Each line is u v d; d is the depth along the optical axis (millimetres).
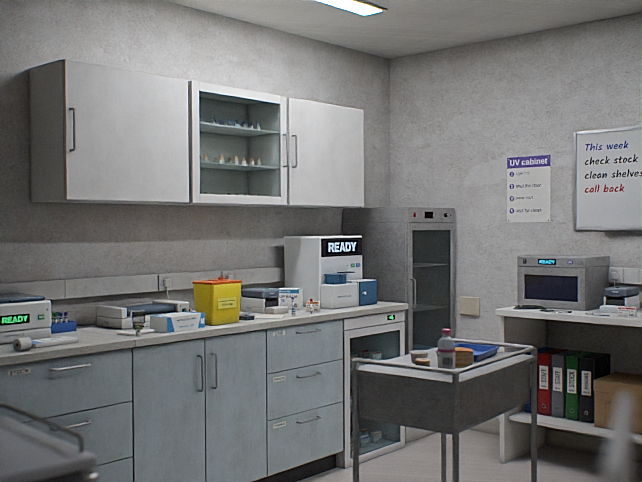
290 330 4072
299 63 4969
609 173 4594
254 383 3884
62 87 3410
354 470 2780
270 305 4317
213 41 4440
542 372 4541
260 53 4714
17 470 1486
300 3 4255
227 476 3758
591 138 4663
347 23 4679
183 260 4297
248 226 4656
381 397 2730
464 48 5250
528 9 4395
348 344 4424
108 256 3944
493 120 5114
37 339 3211
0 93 3520
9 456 1577
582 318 4112
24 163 3608
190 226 4331
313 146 4588
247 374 3848
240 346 3812
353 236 4784
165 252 4207
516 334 4587
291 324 4048
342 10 4397
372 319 4585
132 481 3355
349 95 5340
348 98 5333
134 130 3663
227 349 3750
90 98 3489
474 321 5238
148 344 3386
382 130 5619
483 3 4272
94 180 3508
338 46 5249
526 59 4948
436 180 5420
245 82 4626
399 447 4798
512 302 5046
